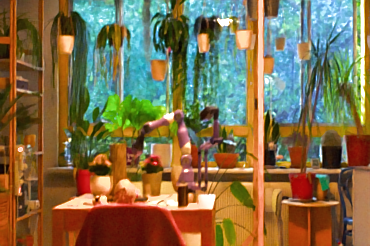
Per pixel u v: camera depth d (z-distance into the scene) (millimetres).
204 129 6763
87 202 3963
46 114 6804
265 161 6500
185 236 5674
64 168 6572
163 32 5596
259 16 5381
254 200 6377
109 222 3242
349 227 6626
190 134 5797
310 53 6215
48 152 6798
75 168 5987
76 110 5705
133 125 6739
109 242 3229
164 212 3282
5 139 5966
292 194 6130
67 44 5468
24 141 6237
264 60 5754
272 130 6494
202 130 6764
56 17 5768
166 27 5549
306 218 6140
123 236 3261
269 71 5753
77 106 5735
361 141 6396
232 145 6564
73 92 5694
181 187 3824
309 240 5954
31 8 6825
